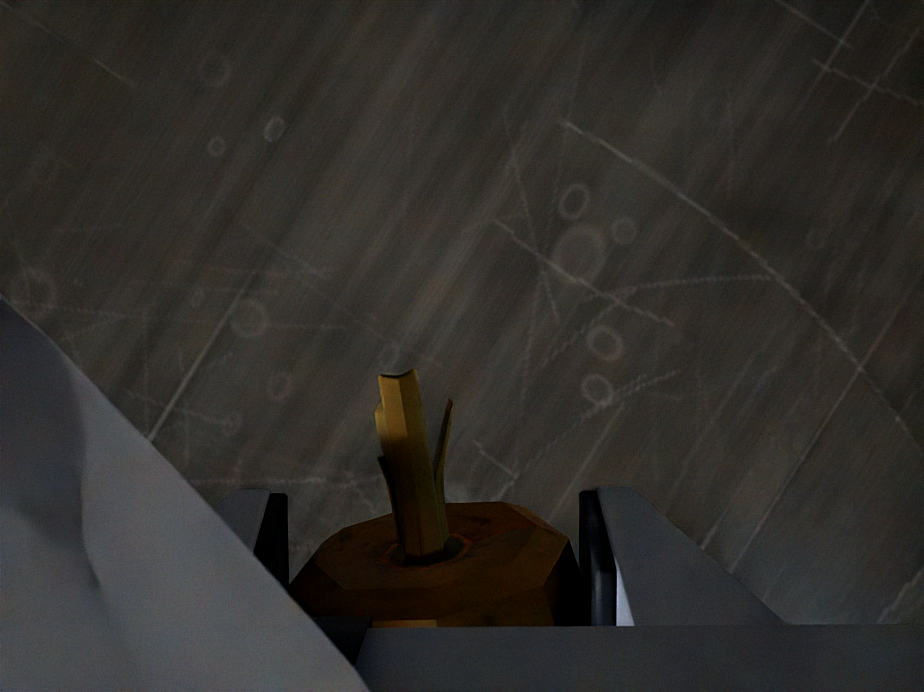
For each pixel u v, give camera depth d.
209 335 0.341
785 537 0.320
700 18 0.329
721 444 0.323
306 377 0.337
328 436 0.336
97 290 0.346
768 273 0.323
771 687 0.169
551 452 0.328
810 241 0.322
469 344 0.332
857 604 0.316
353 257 0.337
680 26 0.329
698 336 0.325
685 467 0.324
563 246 0.330
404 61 0.338
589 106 0.331
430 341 0.334
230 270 0.341
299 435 0.337
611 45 0.331
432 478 0.257
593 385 0.328
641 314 0.327
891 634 0.181
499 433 0.330
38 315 0.348
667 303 0.326
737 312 0.324
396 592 0.251
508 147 0.333
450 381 0.332
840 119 0.323
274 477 0.337
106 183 0.347
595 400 0.327
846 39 0.324
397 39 0.339
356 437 0.335
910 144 0.320
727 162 0.326
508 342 0.331
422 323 0.334
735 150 0.326
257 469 0.338
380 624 0.249
